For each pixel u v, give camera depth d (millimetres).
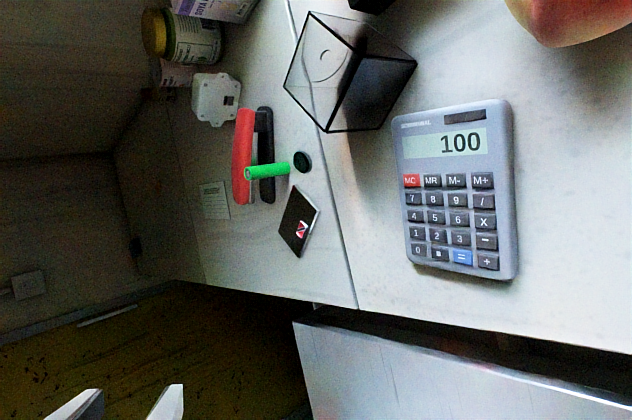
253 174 455
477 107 262
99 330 1414
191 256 894
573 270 249
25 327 1214
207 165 717
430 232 315
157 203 1056
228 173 649
